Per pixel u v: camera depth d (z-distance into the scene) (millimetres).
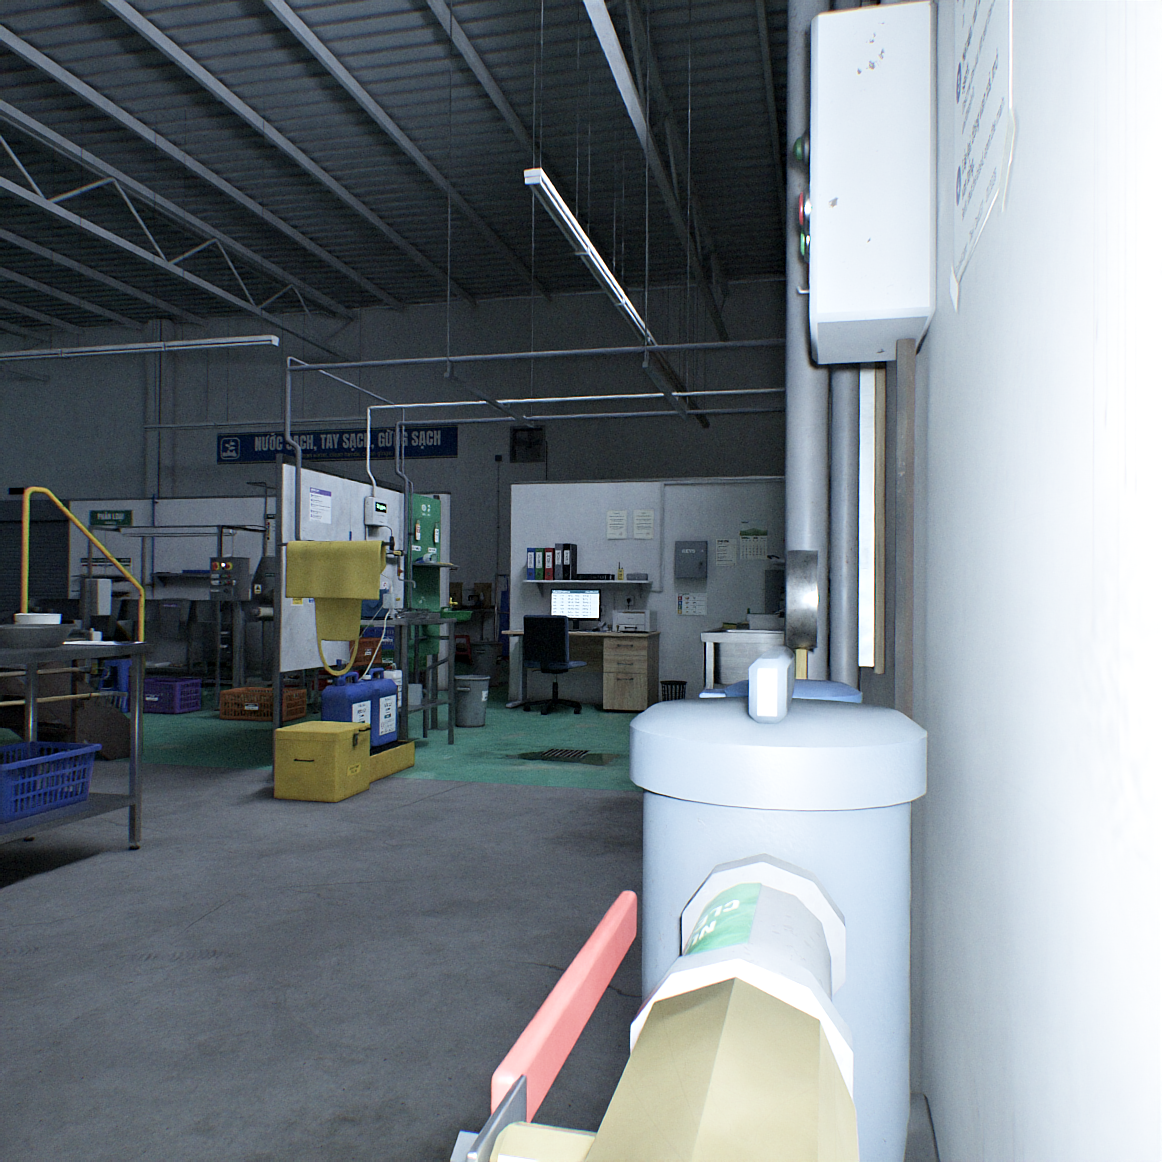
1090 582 328
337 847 4116
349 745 5133
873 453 1464
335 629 5444
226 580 8650
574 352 5218
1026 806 430
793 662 513
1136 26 282
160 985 2652
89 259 14686
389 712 6003
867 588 1463
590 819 4673
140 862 3862
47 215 12894
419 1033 2375
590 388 15938
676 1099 215
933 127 793
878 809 427
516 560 9963
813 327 842
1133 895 281
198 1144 1888
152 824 4499
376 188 11965
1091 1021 324
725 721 431
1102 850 312
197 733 7438
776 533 9330
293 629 5667
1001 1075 488
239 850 4055
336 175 11591
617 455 15811
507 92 9715
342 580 5362
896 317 800
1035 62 419
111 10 8142
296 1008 2512
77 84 9449
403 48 8908
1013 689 461
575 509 9819
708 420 15459
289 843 4176
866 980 423
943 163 751
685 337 15569
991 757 521
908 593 869
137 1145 1883
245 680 10872
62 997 2568
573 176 11614
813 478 1213
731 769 417
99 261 14708
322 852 4034
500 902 3395
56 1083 2118
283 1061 2227
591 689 9750
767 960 295
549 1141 235
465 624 16405
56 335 18507
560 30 8584
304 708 8491
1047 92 396
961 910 633
